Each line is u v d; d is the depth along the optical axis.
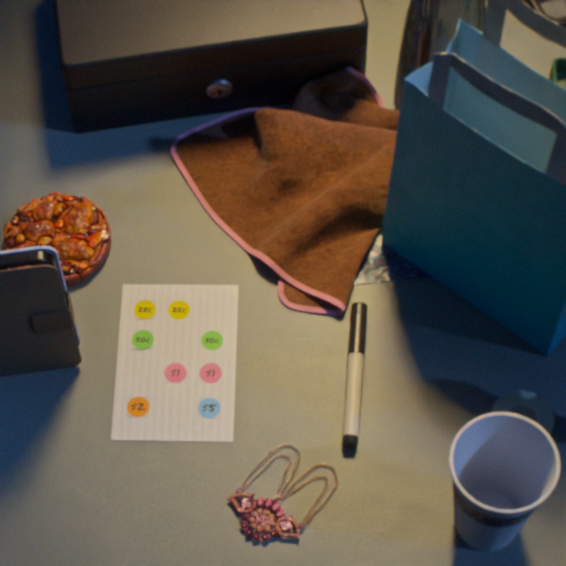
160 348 1.289
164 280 1.324
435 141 1.155
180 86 1.366
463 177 1.160
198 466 1.231
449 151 1.149
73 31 1.347
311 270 1.309
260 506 1.204
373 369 1.261
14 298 1.181
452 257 1.254
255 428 1.244
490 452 1.143
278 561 1.184
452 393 1.243
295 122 1.350
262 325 1.291
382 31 1.443
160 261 1.334
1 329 1.220
